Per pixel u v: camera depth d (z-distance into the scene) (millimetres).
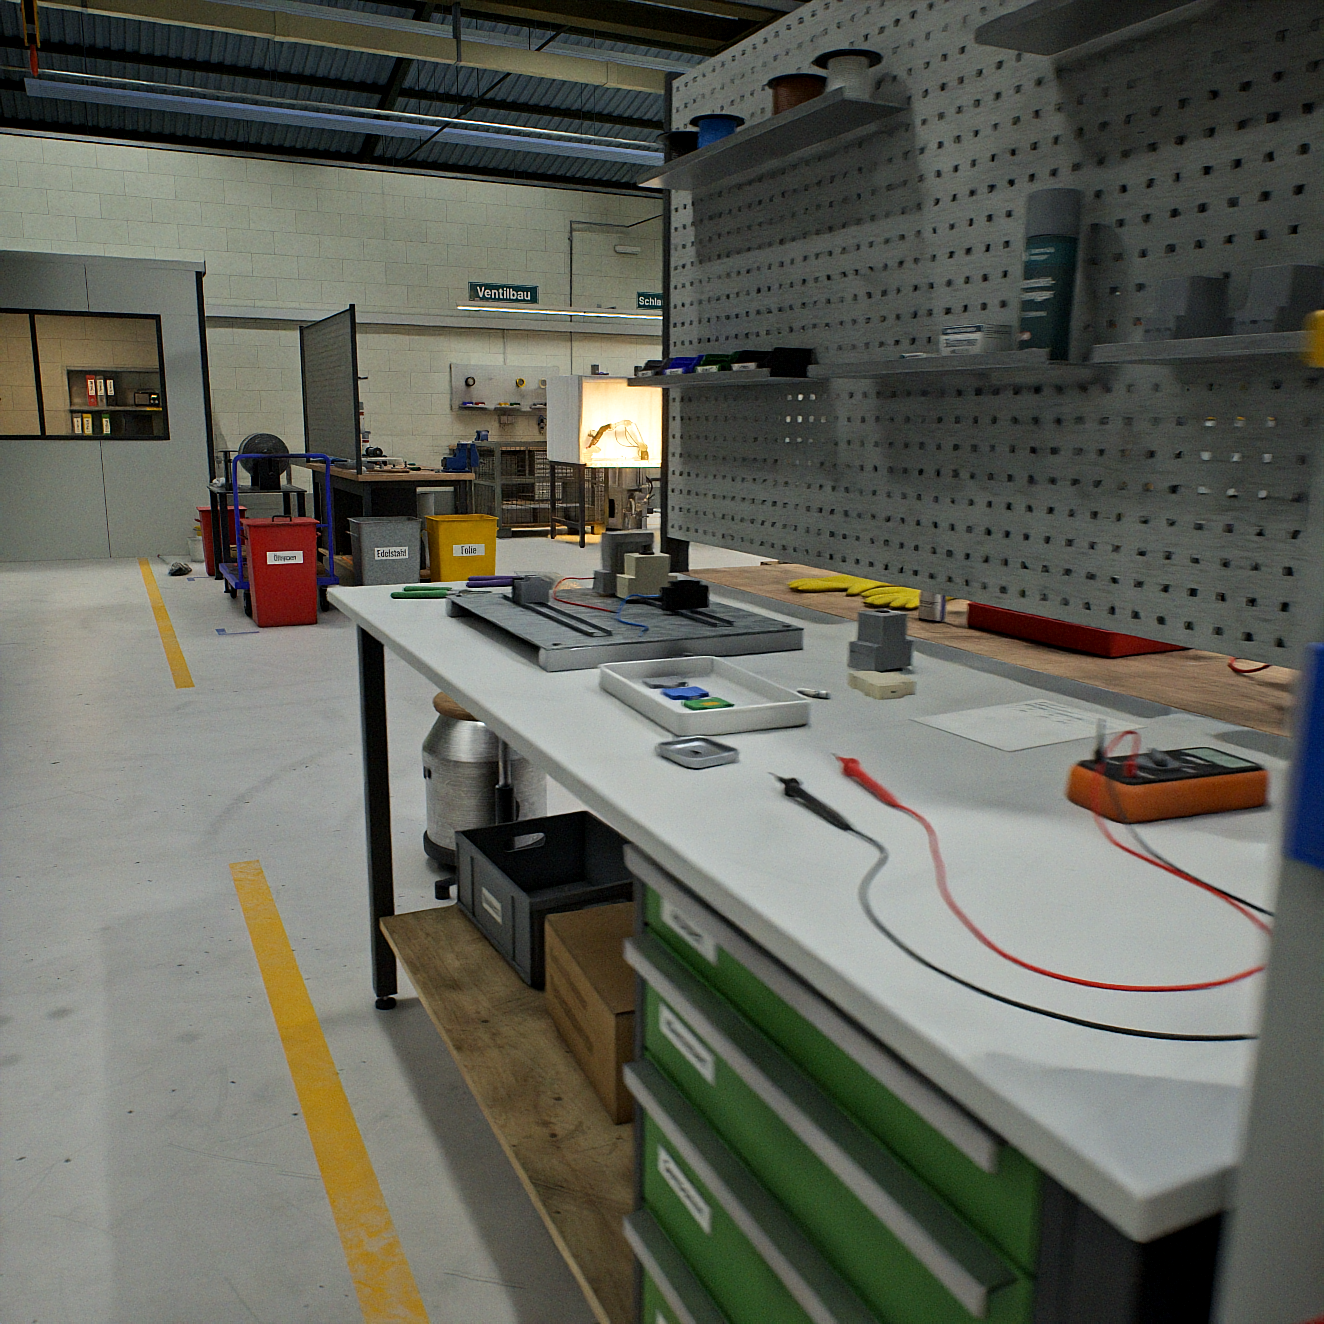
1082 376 1427
